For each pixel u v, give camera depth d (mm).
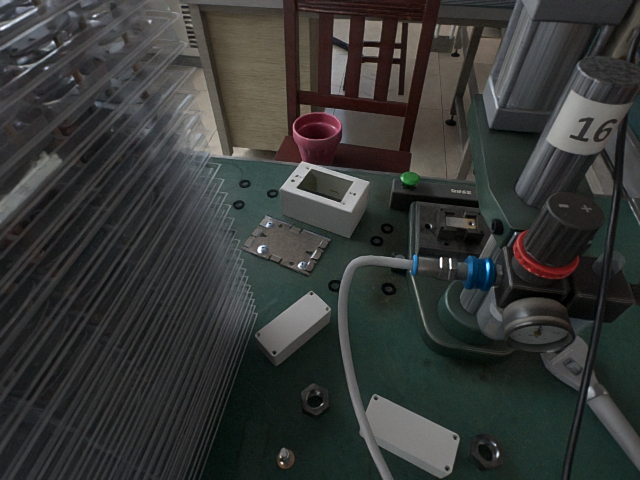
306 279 548
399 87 2263
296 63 1126
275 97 1607
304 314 477
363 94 2311
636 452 380
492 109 377
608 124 251
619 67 247
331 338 489
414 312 512
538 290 279
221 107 1650
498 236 318
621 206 635
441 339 457
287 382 454
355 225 603
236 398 443
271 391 447
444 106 2217
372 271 556
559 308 264
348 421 425
